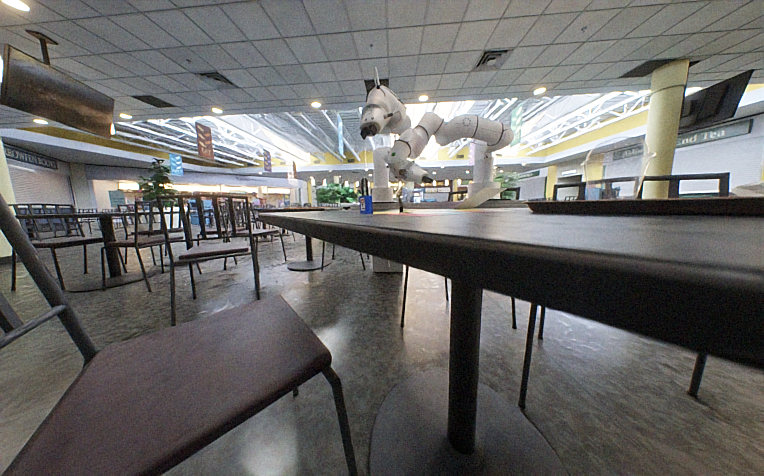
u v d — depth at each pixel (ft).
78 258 10.071
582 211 1.039
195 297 5.235
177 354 1.286
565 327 3.736
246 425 2.169
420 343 3.389
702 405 2.276
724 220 0.569
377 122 1.603
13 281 6.068
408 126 2.551
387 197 3.148
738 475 1.697
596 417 2.174
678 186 2.317
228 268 7.856
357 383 2.653
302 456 1.889
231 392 1.013
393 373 2.798
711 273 0.195
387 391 2.530
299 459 1.867
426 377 2.656
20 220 6.190
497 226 0.542
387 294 5.273
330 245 12.026
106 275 7.320
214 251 4.399
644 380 2.607
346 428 1.248
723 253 0.232
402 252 0.519
